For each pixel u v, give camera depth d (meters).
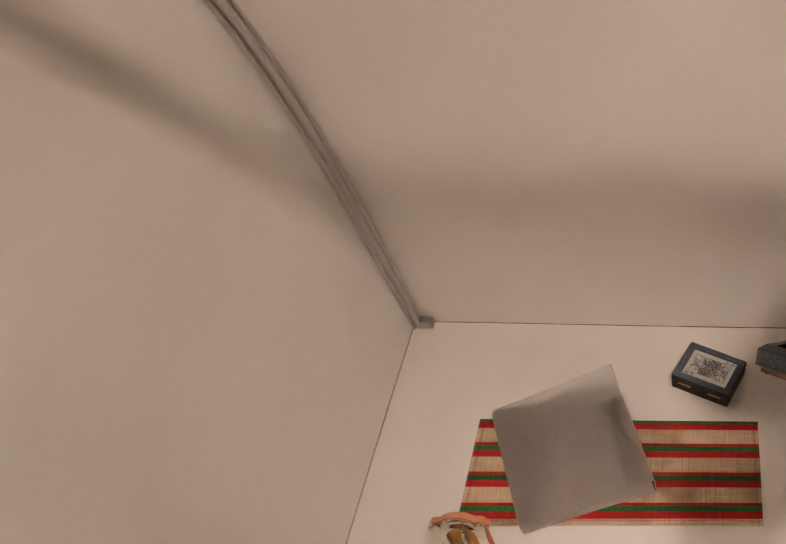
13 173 0.571
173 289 0.664
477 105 0.848
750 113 0.866
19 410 0.554
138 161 0.647
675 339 1.227
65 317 0.580
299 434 0.864
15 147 0.576
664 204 0.995
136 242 0.634
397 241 1.050
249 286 0.764
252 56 0.783
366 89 0.827
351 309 0.994
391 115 0.858
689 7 0.747
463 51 0.786
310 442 0.890
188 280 0.681
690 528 1.021
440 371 1.164
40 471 0.564
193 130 0.703
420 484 1.043
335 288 0.948
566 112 0.860
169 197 0.669
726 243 1.065
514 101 0.845
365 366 1.039
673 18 0.758
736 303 1.191
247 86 0.779
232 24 0.763
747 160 0.929
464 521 0.820
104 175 0.620
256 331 0.777
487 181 0.953
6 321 0.552
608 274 1.123
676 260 1.096
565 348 1.204
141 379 0.630
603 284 1.144
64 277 0.583
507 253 1.078
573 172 0.942
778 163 0.934
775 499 1.054
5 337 0.551
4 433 0.548
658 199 0.986
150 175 0.654
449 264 1.097
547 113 0.861
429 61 0.796
